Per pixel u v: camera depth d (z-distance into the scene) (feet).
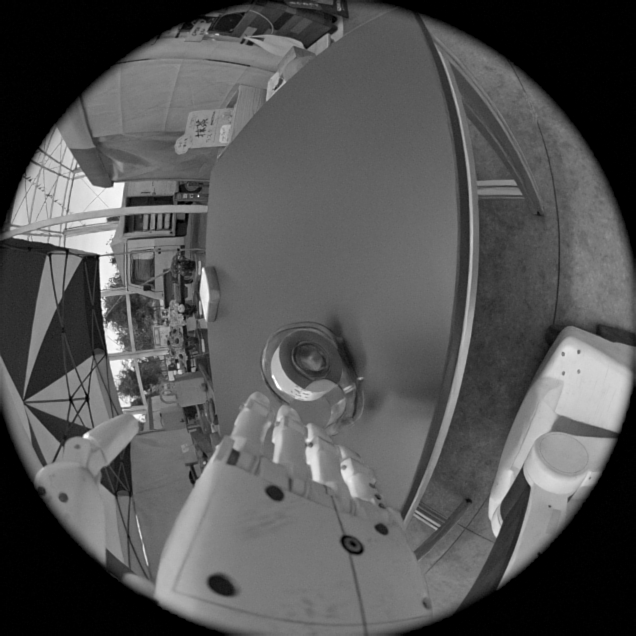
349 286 0.714
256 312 1.304
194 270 5.271
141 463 9.358
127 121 4.021
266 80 3.839
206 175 10.910
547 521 0.471
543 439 0.946
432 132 0.416
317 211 0.799
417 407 0.552
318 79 0.687
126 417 0.268
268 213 1.100
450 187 0.422
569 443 0.804
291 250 0.957
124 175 8.277
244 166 1.346
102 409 9.795
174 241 16.395
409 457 0.572
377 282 0.627
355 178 0.638
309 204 0.831
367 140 0.575
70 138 3.267
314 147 0.770
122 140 5.295
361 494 0.306
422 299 0.523
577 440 0.788
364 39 0.452
